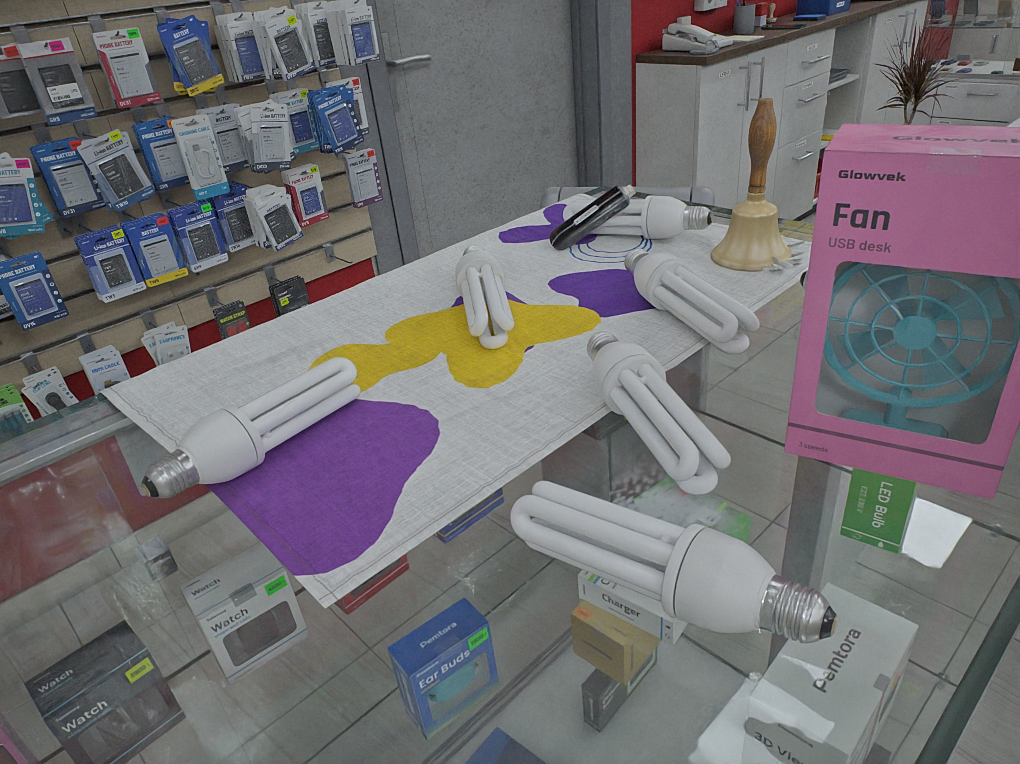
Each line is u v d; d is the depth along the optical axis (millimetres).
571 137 2635
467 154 2324
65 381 1611
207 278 1740
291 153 1596
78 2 1388
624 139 2684
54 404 1493
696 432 444
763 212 714
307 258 1911
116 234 1433
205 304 1758
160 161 1489
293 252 1877
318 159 1841
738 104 2643
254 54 1550
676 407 466
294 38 1501
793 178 3153
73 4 1384
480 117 2312
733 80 2581
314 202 1763
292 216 1626
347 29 1572
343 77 1830
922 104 3930
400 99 2086
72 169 1384
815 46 2909
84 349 1597
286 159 1583
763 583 335
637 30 2550
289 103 1640
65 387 1509
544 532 398
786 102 2895
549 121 2531
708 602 336
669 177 2703
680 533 365
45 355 1548
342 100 1625
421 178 2229
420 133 2172
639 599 729
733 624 336
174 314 1713
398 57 2038
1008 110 3661
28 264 1346
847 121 3470
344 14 1557
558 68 2479
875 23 3223
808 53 2891
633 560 370
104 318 1607
